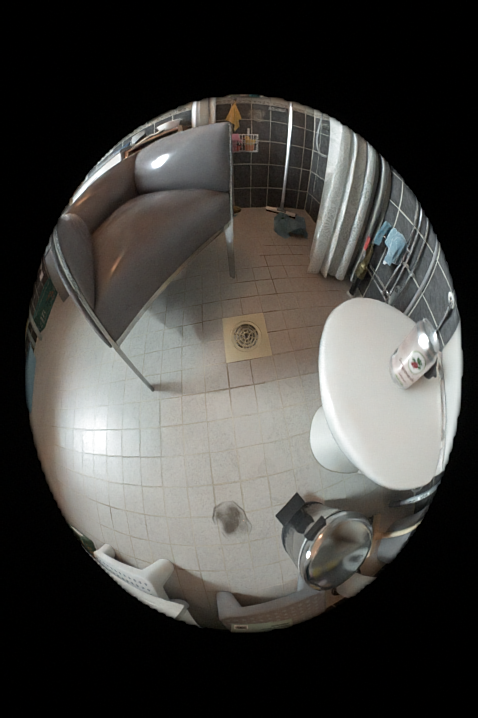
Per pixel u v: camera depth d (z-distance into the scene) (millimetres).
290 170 1097
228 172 523
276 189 1250
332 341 297
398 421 229
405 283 546
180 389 723
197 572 431
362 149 311
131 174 516
